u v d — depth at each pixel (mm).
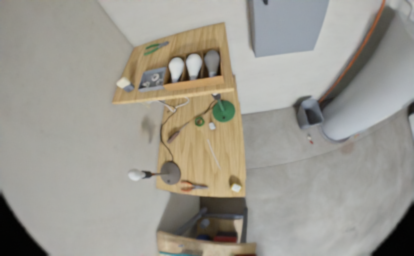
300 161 1183
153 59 605
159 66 564
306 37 555
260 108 1568
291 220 816
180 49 587
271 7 450
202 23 632
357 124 715
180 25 638
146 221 470
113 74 569
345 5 427
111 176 416
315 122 1219
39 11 173
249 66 911
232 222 853
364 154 842
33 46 177
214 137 778
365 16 424
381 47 398
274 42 602
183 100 979
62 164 226
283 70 941
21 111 126
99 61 488
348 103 804
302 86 1144
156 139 825
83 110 381
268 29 541
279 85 1123
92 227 189
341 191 759
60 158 228
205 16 599
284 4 430
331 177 924
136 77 571
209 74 433
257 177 1241
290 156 1256
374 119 529
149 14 570
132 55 690
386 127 796
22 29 119
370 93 530
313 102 1255
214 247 387
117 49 605
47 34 229
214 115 841
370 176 626
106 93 513
